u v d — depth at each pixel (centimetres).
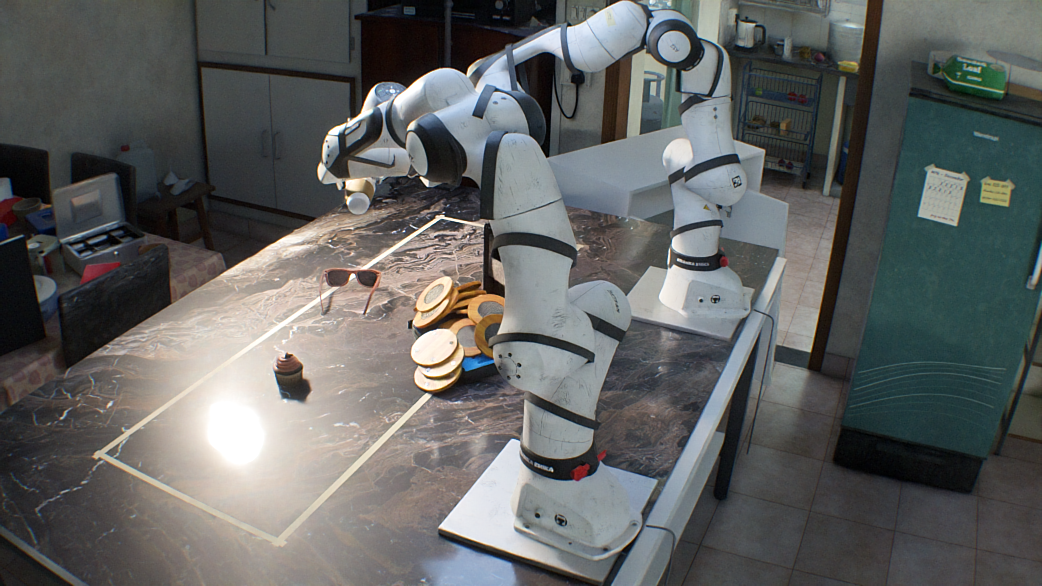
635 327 206.9
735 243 253.4
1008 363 258.9
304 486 150.4
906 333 271.3
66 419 161.7
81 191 261.6
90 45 365.8
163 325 198.3
